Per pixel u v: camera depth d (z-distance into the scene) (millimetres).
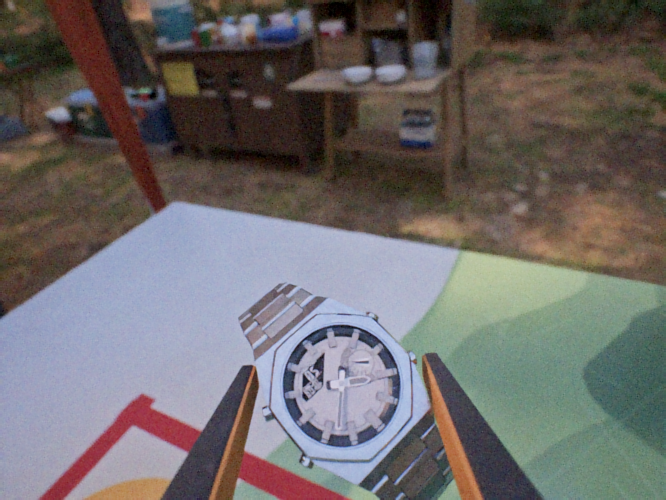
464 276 647
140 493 432
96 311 687
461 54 2250
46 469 467
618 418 435
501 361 511
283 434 467
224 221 881
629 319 539
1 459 483
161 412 510
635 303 560
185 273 744
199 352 584
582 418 440
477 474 92
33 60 10196
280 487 420
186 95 3165
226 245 803
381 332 132
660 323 528
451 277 649
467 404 115
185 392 531
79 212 3006
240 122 3048
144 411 514
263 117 2921
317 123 2974
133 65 6329
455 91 4265
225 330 614
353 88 2116
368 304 622
